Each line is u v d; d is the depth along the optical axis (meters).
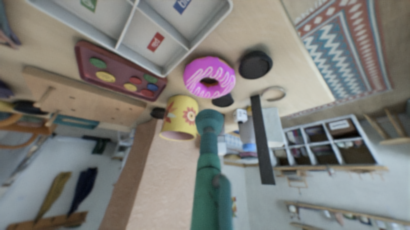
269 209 3.040
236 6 0.175
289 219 2.752
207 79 0.293
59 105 0.368
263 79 0.292
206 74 0.233
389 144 2.115
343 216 2.308
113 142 4.059
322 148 2.475
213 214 0.066
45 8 0.172
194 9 0.176
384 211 2.090
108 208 0.409
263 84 0.307
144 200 0.353
